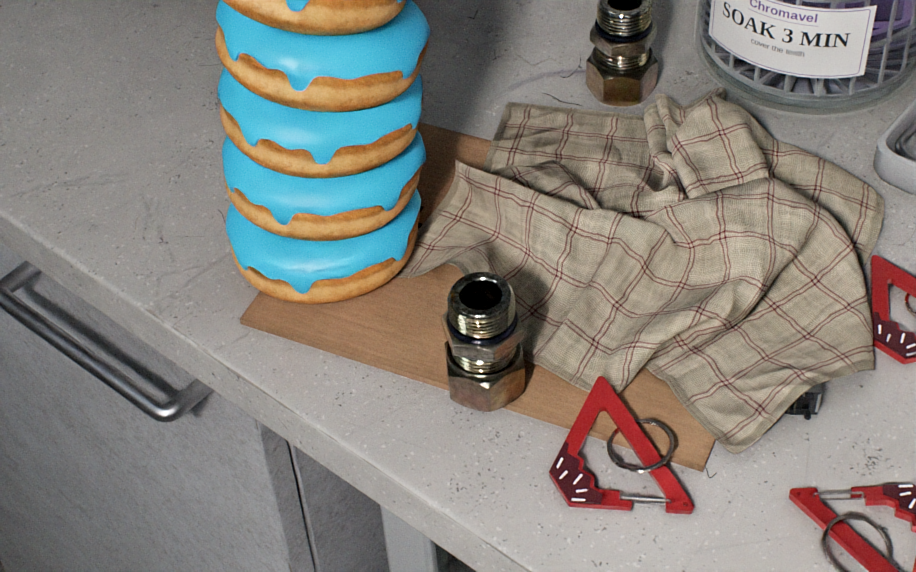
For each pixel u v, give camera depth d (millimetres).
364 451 669
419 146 715
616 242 707
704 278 706
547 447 665
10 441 1163
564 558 624
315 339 711
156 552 1075
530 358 692
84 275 763
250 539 918
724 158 756
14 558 1411
